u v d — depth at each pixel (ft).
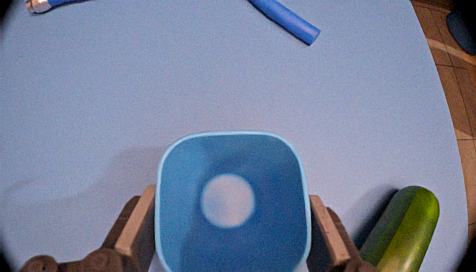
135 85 0.695
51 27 0.745
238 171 0.594
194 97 0.693
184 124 0.669
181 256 0.328
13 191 0.591
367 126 0.694
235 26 0.769
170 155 0.325
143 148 0.645
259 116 0.686
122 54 0.723
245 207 0.606
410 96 0.731
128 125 0.661
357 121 0.696
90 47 0.726
